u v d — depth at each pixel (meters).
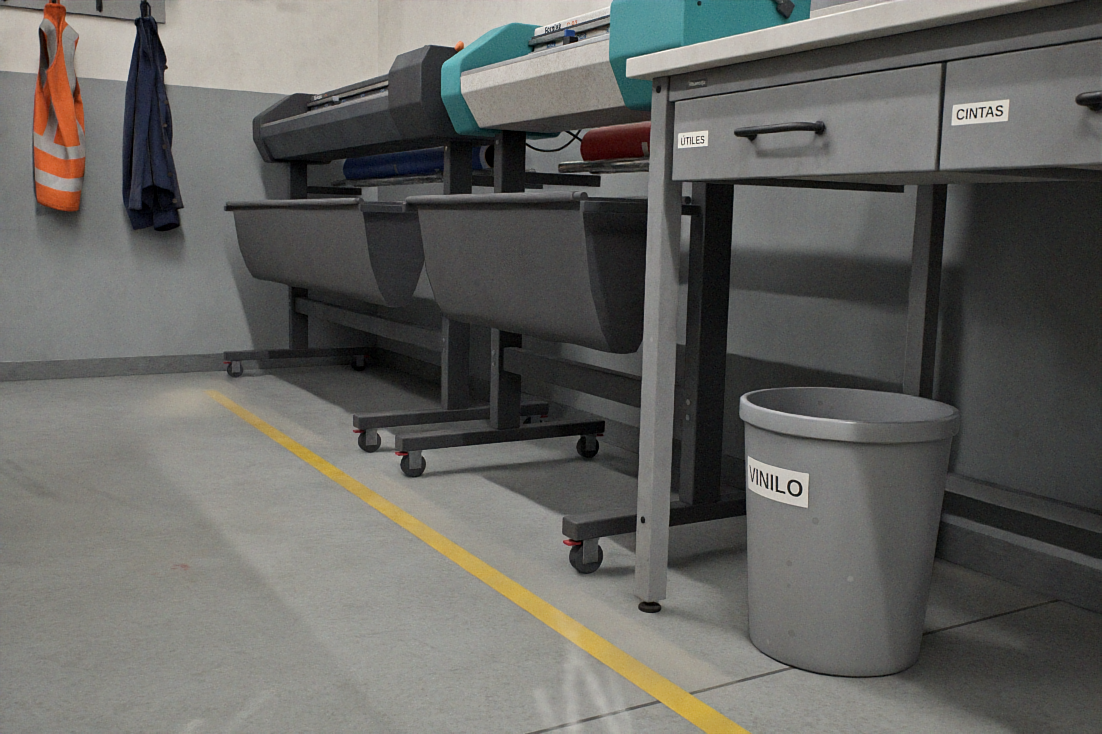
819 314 2.336
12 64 3.863
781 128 1.342
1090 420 1.794
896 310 2.147
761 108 1.429
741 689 1.464
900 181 1.697
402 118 2.910
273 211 3.608
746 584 1.898
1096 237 1.770
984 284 1.964
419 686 1.450
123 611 1.699
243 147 4.314
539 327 2.169
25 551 1.988
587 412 3.187
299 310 4.231
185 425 3.221
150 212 4.110
